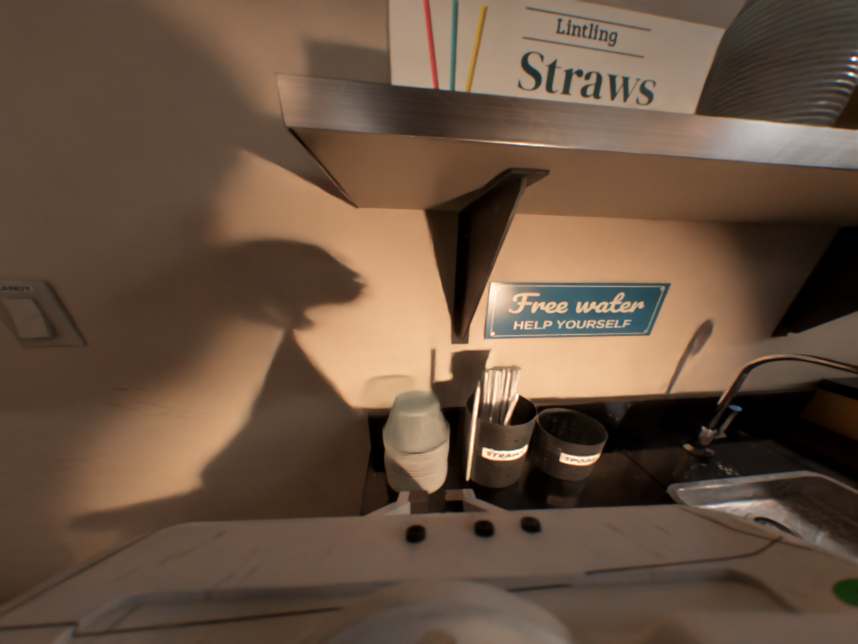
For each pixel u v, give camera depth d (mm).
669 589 60
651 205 287
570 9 151
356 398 453
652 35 162
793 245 428
